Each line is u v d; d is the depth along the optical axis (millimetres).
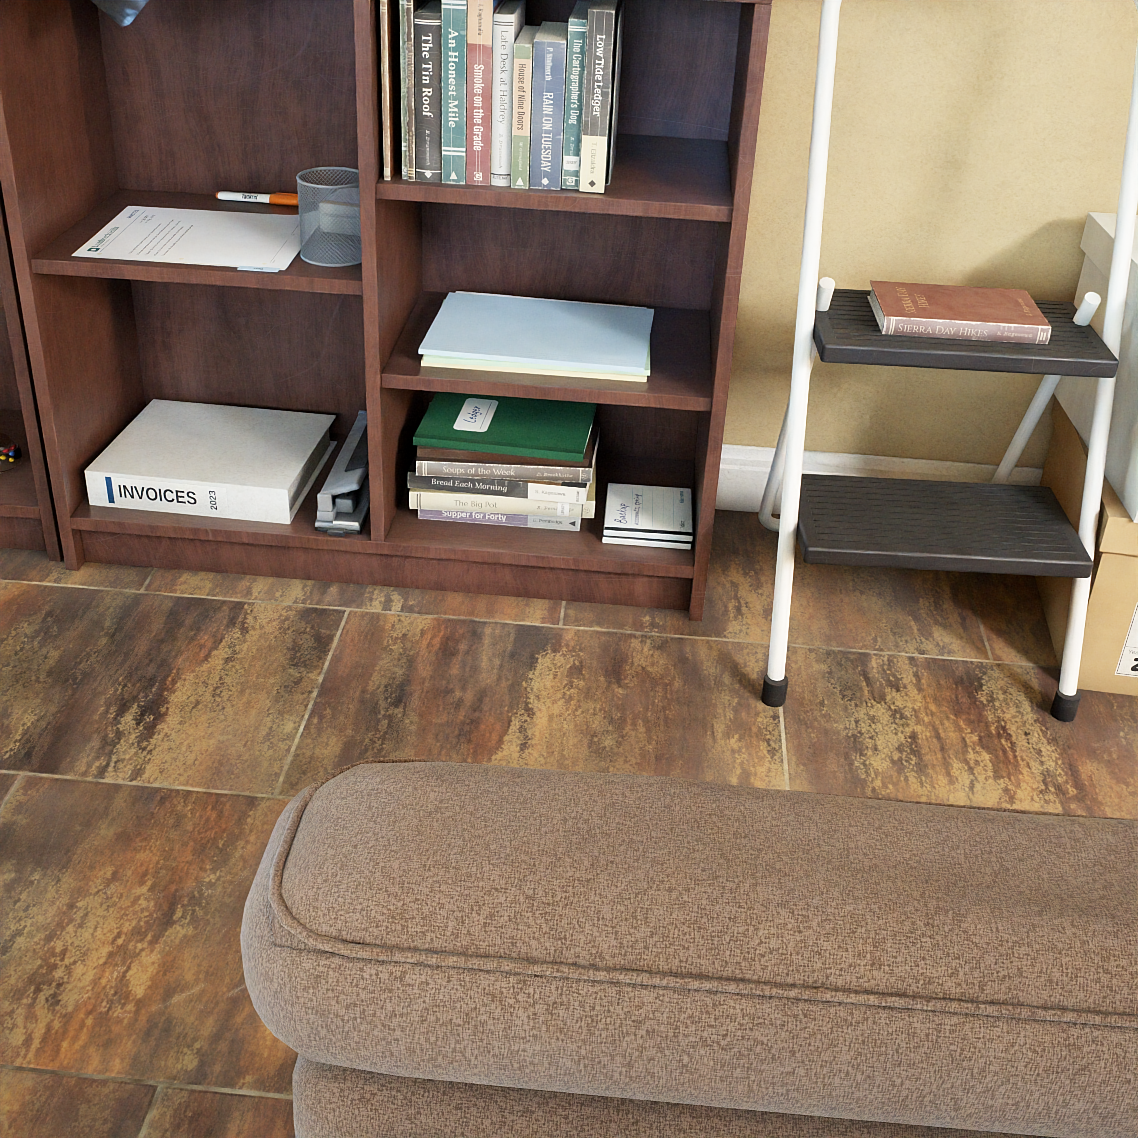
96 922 1405
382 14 1566
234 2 1858
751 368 2100
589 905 608
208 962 1367
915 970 595
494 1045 605
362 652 1833
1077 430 1900
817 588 2022
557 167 1647
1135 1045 585
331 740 1673
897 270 2002
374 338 1750
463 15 1563
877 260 1997
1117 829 669
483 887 614
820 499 1773
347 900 616
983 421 2114
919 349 1621
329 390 2150
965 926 604
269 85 1912
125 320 2075
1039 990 592
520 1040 602
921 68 1854
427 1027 603
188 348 2132
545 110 1611
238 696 1739
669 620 1932
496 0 1587
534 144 1634
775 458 1989
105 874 1463
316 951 609
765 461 2167
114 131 1963
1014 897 623
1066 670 1757
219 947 1384
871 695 1801
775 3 1826
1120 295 1660
